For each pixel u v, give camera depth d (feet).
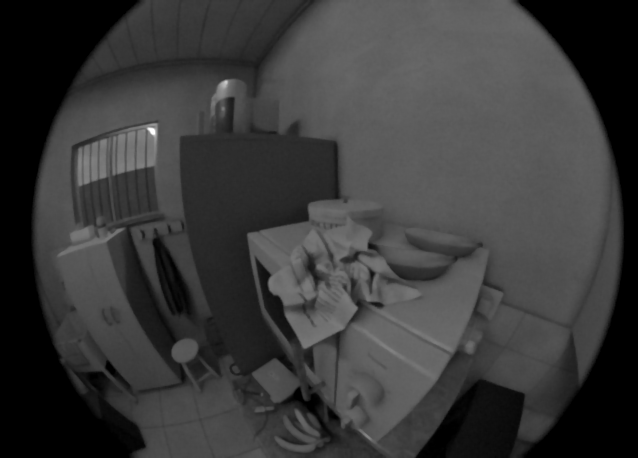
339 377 0.654
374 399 0.414
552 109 0.364
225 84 1.267
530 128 0.586
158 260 3.484
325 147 2.069
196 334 4.750
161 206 3.591
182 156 1.161
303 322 0.553
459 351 1.085
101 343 1.485
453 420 0.809
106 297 1.809
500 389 0.672
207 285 1.541
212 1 1.036
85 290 1.357
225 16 1.629
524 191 0.759
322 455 0.967
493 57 0.556
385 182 1.757
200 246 1.442
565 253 0.507
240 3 1.385
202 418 2.413
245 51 3.199
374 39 1.292
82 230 1.549
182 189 1.234
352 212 1.079
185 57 2.481
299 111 2.703
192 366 4.001
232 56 3.266
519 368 0.700
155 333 3.073
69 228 1.395
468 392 0.898
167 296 3.730
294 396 1.580
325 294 0.558
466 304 0.518
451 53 0.814
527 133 0.620
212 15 1.442
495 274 1.022
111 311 1.832
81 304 1.204
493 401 0.608
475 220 1.125
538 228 0.701
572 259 0.448
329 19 1.609
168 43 1.611
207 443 1.744
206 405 2.860
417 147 1.396
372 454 0.939
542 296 0.664
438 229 1.404
